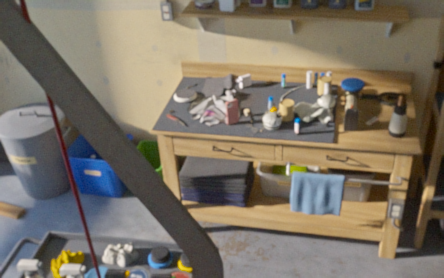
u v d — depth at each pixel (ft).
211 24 10.926
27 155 11.892
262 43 10.927
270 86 11.044
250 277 10.415
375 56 10.563
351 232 10.436
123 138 1.288
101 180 12.374
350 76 10.855
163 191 1.358
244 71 11.315
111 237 7.444
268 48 10.962
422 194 12.164
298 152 9.610
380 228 10.324
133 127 12.930
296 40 10.729
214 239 11.336
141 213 12.159
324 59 10.834
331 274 10.364
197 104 10.565
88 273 6.852
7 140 11.672
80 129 1.298
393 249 10.454
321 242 11.090
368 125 9.689
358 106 10.261
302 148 9.541
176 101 10.739
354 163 9.484
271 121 9.533
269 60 11.113
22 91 13.032
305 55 10.874
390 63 10.579
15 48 1.201
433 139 11.319
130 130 13.004
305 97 10.584
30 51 1.197
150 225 11.809
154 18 11.129
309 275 10.374
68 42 11.929
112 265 7.156
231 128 9.789
